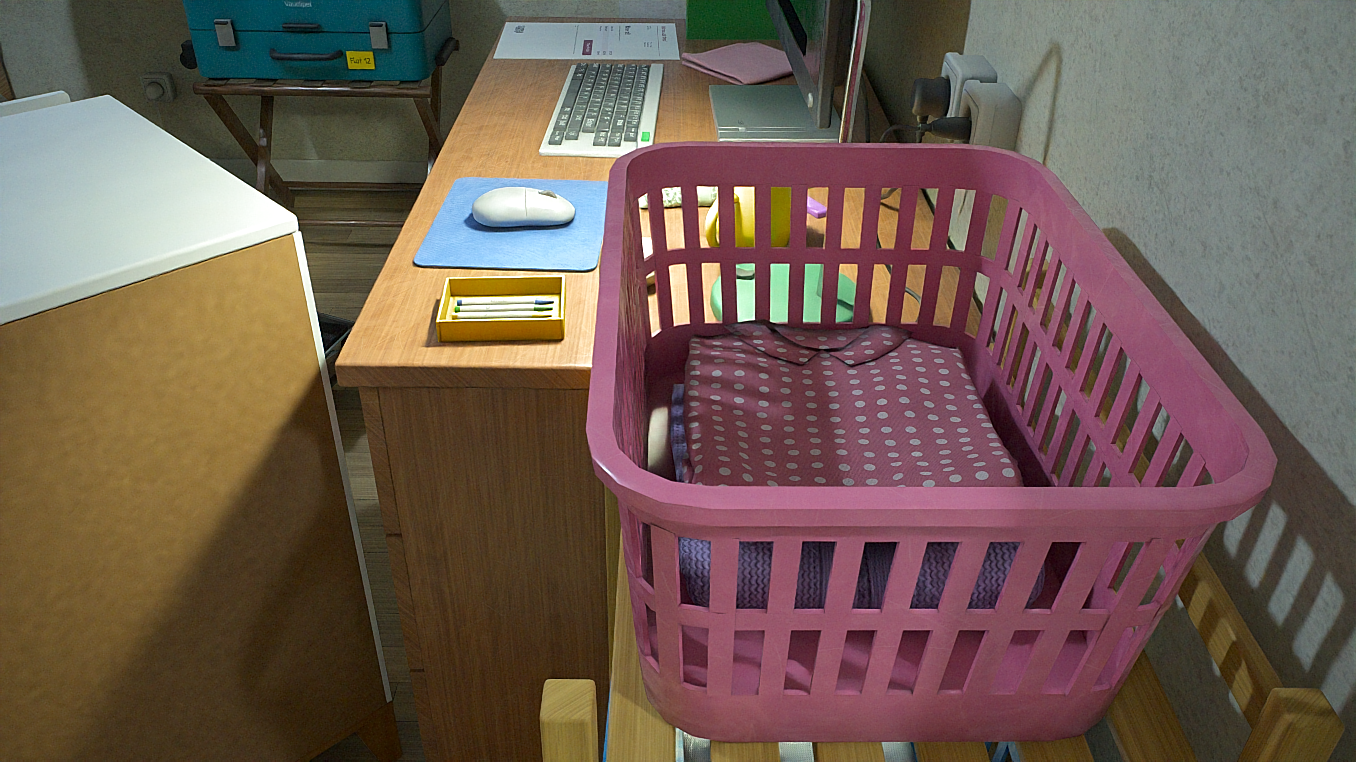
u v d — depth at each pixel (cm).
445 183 127.2
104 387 95.4
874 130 144.5
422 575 109.8
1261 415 57.3
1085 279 64.7
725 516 43.4
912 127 101.2
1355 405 49.5
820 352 76.7
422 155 303.0
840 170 77.1
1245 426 48.2
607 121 141.9
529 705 120.9
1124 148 75.0
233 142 301.0
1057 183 71.3
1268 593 56.4
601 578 110.0
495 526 106.1
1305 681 53.0
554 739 47.7
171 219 100.5
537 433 99.7
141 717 113.0
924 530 45.4
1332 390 51.2
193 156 113.5
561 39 177.9
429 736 124.4
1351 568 49.6
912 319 101.7
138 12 281.2
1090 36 81.3
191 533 108.0
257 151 270.2
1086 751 55.4
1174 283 67.3
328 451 116.0
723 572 46.9
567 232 115.6
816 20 118.7
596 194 124.2
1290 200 54.9
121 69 289.6
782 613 48.7
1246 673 52.2
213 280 98.5
